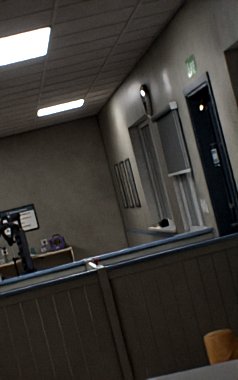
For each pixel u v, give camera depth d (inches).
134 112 481.38
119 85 511.12
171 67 359.13
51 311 290.01
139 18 321.76
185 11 313.00
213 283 293.98
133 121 492.68
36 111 538.74
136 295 292.08
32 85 425.71
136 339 291.87
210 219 357.29
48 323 289.88
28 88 432.54
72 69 406.53
